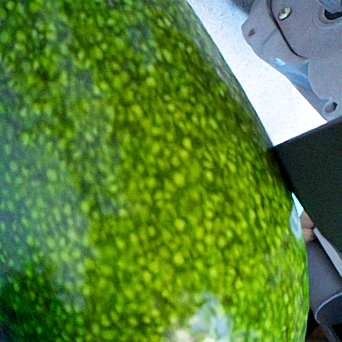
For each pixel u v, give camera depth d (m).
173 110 0.077
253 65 0.334
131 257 0.077
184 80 0.079
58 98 0.077
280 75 0.342
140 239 0.076
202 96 0.080
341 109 0.214
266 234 0.082
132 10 0.079
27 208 0.080
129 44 0.077
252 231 0.081
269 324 0.083
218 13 0.305
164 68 0.078
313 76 0.231
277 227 0.084
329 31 0.234
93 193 0.077
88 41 0.077
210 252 0.078
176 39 0.081
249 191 0.081
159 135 0.076
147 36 0.078
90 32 0.077
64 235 0.079
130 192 0.076
